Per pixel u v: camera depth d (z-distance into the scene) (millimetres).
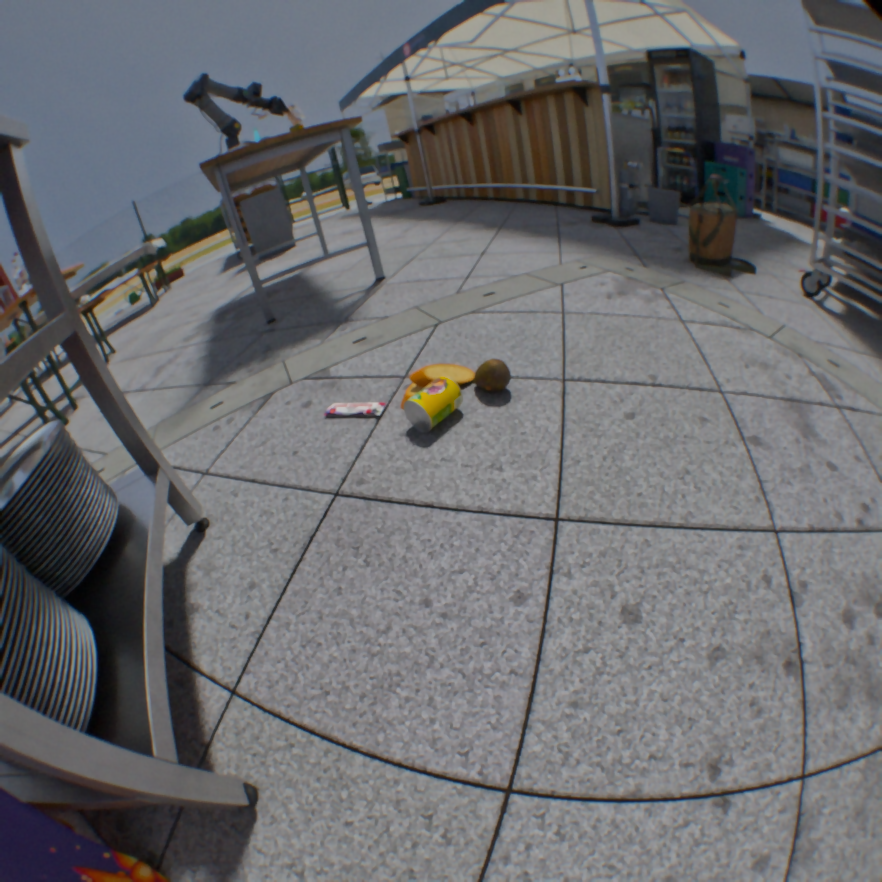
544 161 2710
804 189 2635
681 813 221
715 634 371
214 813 288
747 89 1757
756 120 3317
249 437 908
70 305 372
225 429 964
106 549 438
